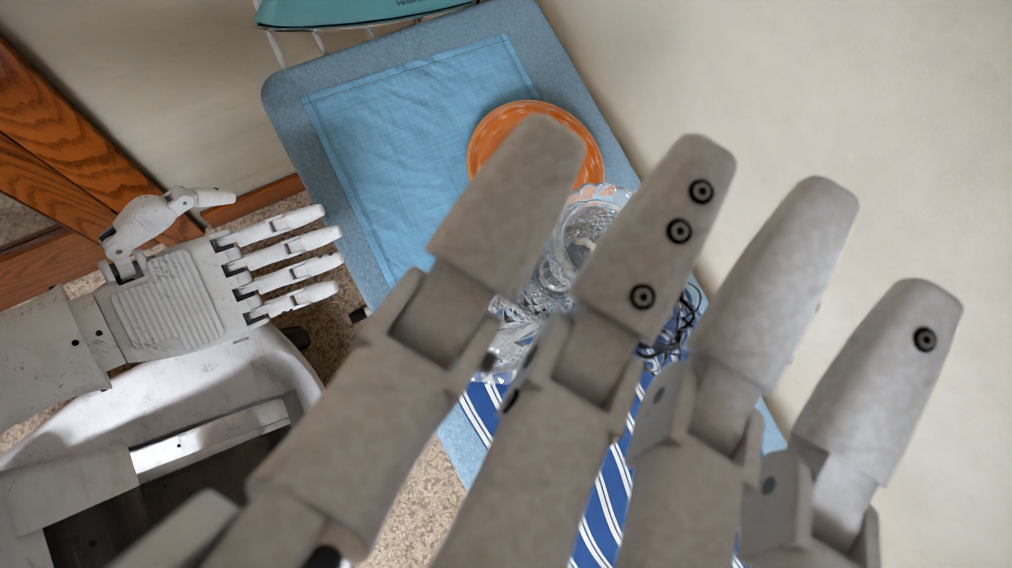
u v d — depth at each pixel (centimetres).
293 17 58.9
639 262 7.3
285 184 132.7
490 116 59.9
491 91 63.7
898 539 65.1
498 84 64.1
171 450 82.6
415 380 6.1
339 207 56.8
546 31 67.3
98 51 68.2
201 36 75.3
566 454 6.3
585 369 7.2
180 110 87.9
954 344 48.0
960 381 49.0
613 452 59.1
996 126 37.8
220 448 71.5
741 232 65.1
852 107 46.4
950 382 49.9
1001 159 38.4
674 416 7.2
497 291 6.8
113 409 90.6
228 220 134.9
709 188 7.4
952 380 49.7
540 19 67.4
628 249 7.4
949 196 42.8
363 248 56.6
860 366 7.7
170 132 91.9
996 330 44.2
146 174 99.8
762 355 7.6
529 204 6.9
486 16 65.6
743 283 7.9
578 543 56.3
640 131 72.7
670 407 7.5
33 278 113.1
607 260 7.4
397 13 62.9
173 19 69.9
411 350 6.3
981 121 38.5
